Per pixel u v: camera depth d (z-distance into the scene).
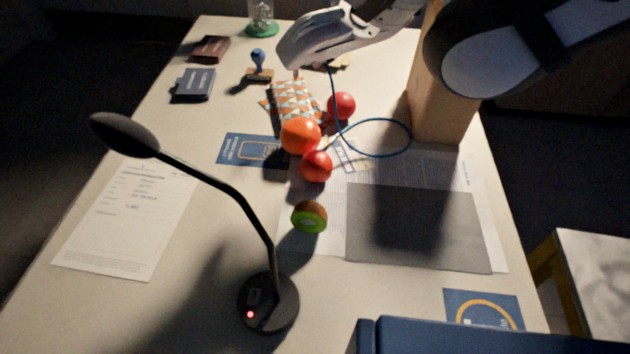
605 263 0.584
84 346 0.429
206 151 0.649
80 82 2.043
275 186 0.597
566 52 0.261
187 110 0.725
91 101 1.929
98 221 0.545
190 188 0.591
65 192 1.516
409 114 0.728
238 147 0.656
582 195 1.549
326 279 0.490
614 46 1.503
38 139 1.727
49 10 2.227
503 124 1.855
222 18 0.995
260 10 0.901
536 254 0.679
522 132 1.816
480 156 0.652
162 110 0.724
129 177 0.604
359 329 0.162
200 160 0.634
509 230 0.547
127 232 0.533
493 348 0.155
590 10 0.237
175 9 2.134
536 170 1.643
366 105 0.745
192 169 0.265
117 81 2.054
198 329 0.444
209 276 0.490
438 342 0.157
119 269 0.494
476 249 0.523
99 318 0.450
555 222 1.453
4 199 1.487
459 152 0.658
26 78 2.061
